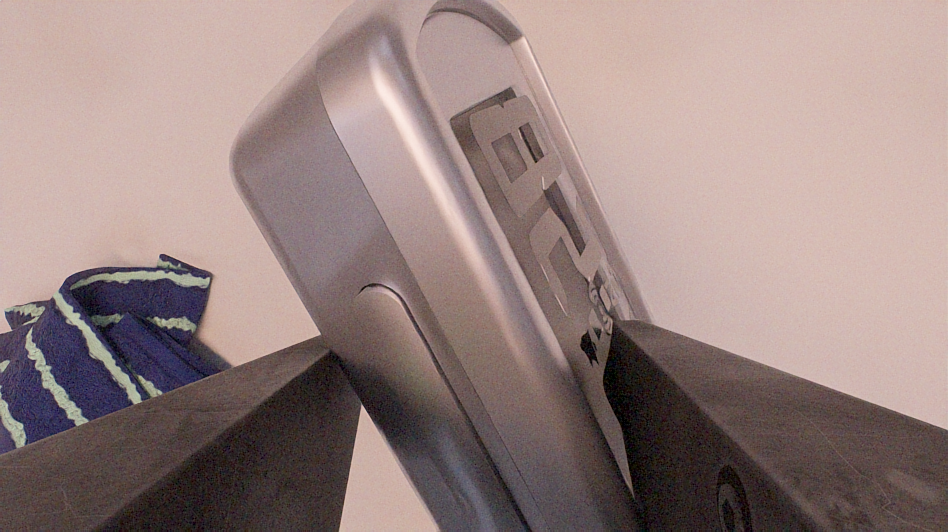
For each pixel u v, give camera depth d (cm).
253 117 9.2
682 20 28.1
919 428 5.5
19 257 34.8
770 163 27.7
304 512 8.5
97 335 29.3
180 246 33.1
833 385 27.7
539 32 29.2
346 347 9.7
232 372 8.8
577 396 8.8
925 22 26.4
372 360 9.5
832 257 27.4
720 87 27.9
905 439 5.3
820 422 5.7
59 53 33.8
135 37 32.9
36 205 34.5
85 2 33.4
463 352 8.6
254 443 7.0
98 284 31.2
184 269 32.6
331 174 8.3
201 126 32.5
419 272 8.4
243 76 32.0
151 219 33.3
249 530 6.8
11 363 29.4
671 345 9.3
